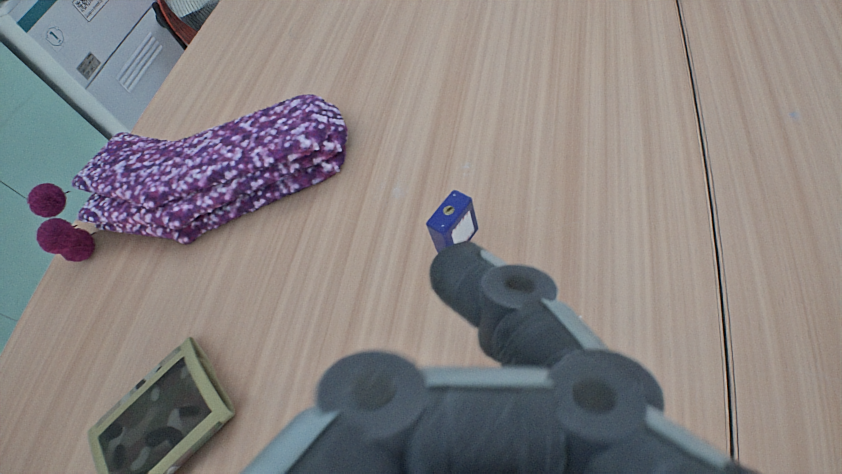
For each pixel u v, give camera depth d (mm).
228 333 429
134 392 400
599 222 394
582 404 66
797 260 332
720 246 356
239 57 683
